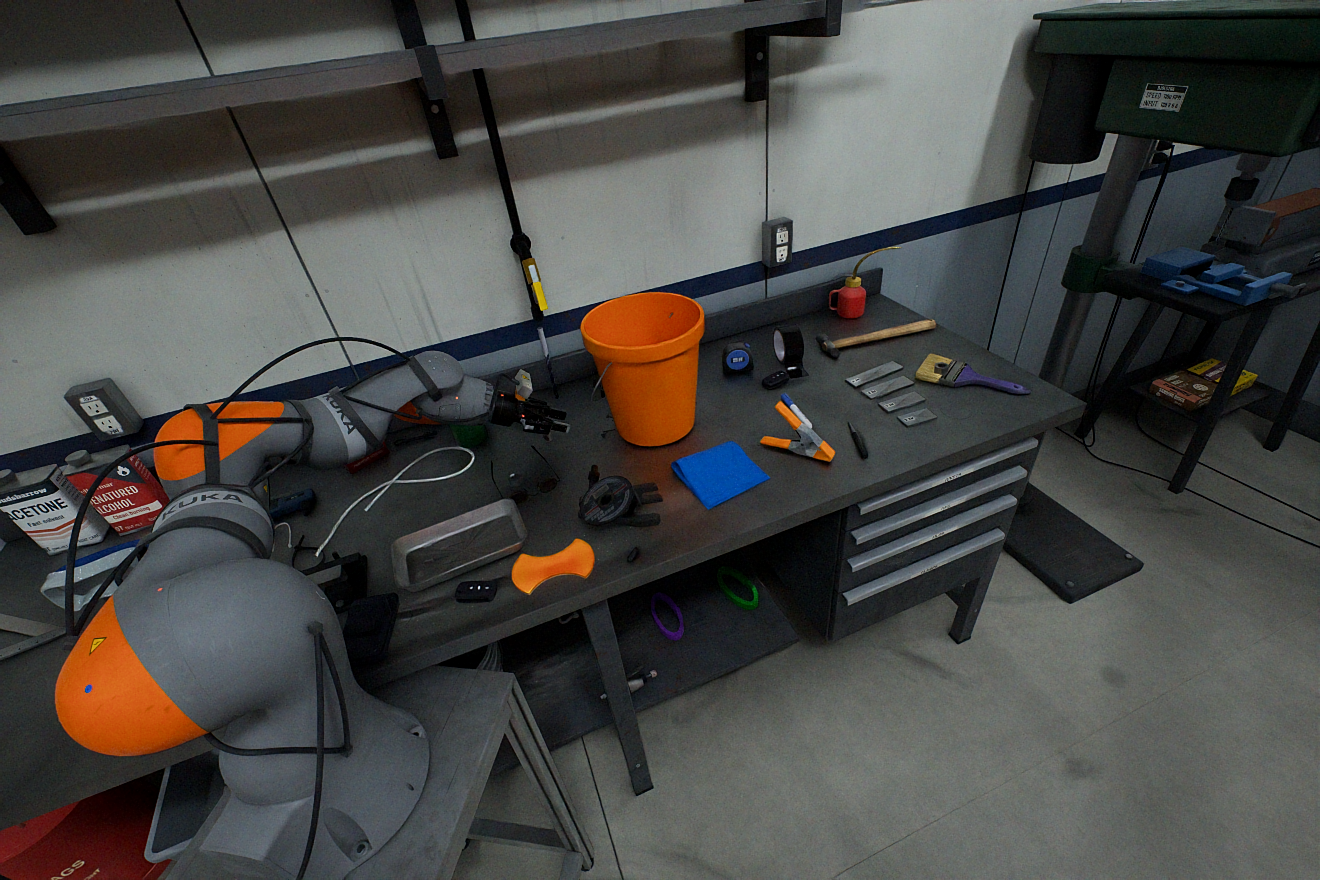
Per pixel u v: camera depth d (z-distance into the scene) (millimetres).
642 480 1250
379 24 1085
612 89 1284
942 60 1532
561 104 1264
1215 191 2219
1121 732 1603
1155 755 1551
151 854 1291
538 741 1115
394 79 914
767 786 1586
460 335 1450
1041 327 2269
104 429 1230
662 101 1335
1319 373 2331
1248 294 1318
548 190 1347
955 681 1762
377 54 1011
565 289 1487
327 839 760
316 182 1178
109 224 1095
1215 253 1912
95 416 1214
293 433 994
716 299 1666
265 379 1339
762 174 1517
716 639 1731
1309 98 1134
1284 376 2437
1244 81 1210
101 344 1190
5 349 1137
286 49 1057
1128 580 1977
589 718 1579
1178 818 1436
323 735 652
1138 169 1503
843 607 1439
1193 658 1745
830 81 1453
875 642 1890
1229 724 1592
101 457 1206
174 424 899
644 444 1329
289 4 1027
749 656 1677
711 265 1602
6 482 1157
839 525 1282
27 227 1034
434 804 846
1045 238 2019
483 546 1125
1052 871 1379
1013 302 2133
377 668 948
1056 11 1509
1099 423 2627
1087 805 1477
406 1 1059
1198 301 1369
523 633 1816
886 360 1527
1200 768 1516
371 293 1325
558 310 1510
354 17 1068
